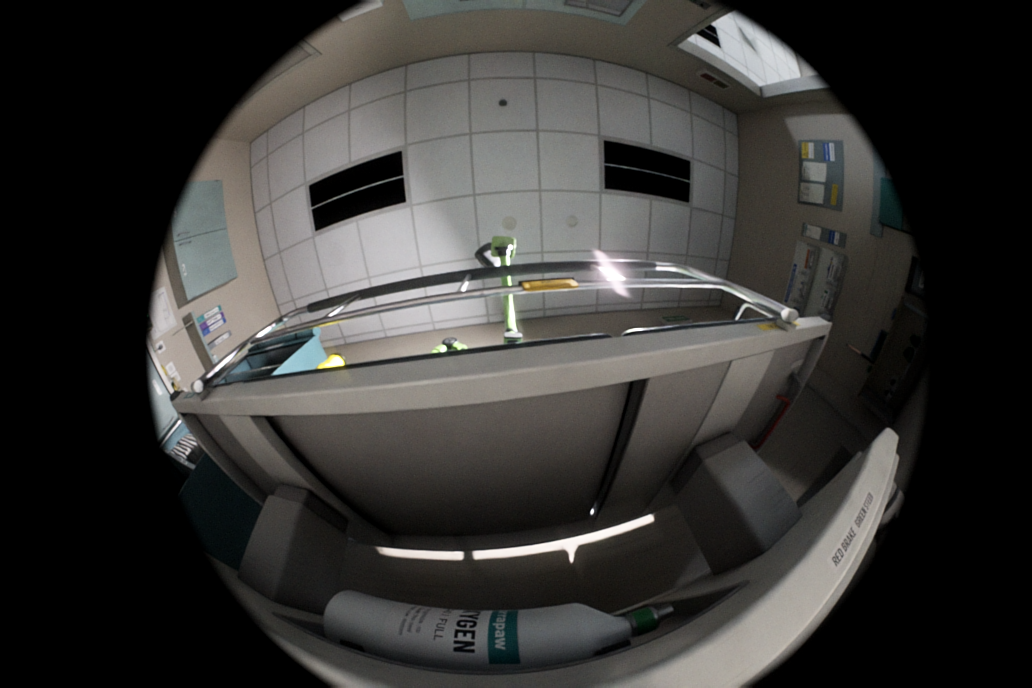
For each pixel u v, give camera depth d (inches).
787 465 29.64
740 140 61.13
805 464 27.90
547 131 60.47
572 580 22.02
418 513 18.48
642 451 14.96
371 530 17.80
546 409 13.21
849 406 34.38
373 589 17.59
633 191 75.82
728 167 70.58
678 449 16.29
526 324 93.10
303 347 36.12
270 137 29.37
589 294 96.19
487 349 13.23
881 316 24.41
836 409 36.00
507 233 78.48
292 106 25.18
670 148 66.42
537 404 12.89
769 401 17.17
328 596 7.87
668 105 55.39
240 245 40.62
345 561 19.88
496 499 18.20
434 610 6.34
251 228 44.43
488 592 20.54
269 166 36.67
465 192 68.16
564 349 10.71
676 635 3.36
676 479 18.58
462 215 72.21
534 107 54.92
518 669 3.85
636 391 13.55
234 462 11.86
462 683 2.22
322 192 53.17
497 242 22.63
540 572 23.26
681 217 83.18
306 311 18.92
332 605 4.37
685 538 24.44
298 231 56.96
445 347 32.42
